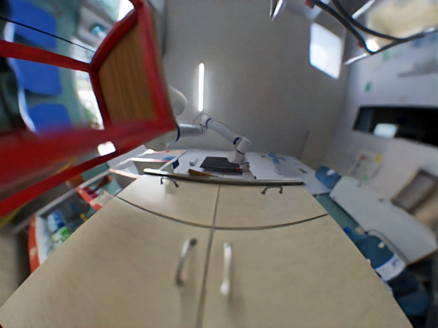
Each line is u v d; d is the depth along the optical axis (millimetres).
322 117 1574
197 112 1858
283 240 157
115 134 55
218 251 145
